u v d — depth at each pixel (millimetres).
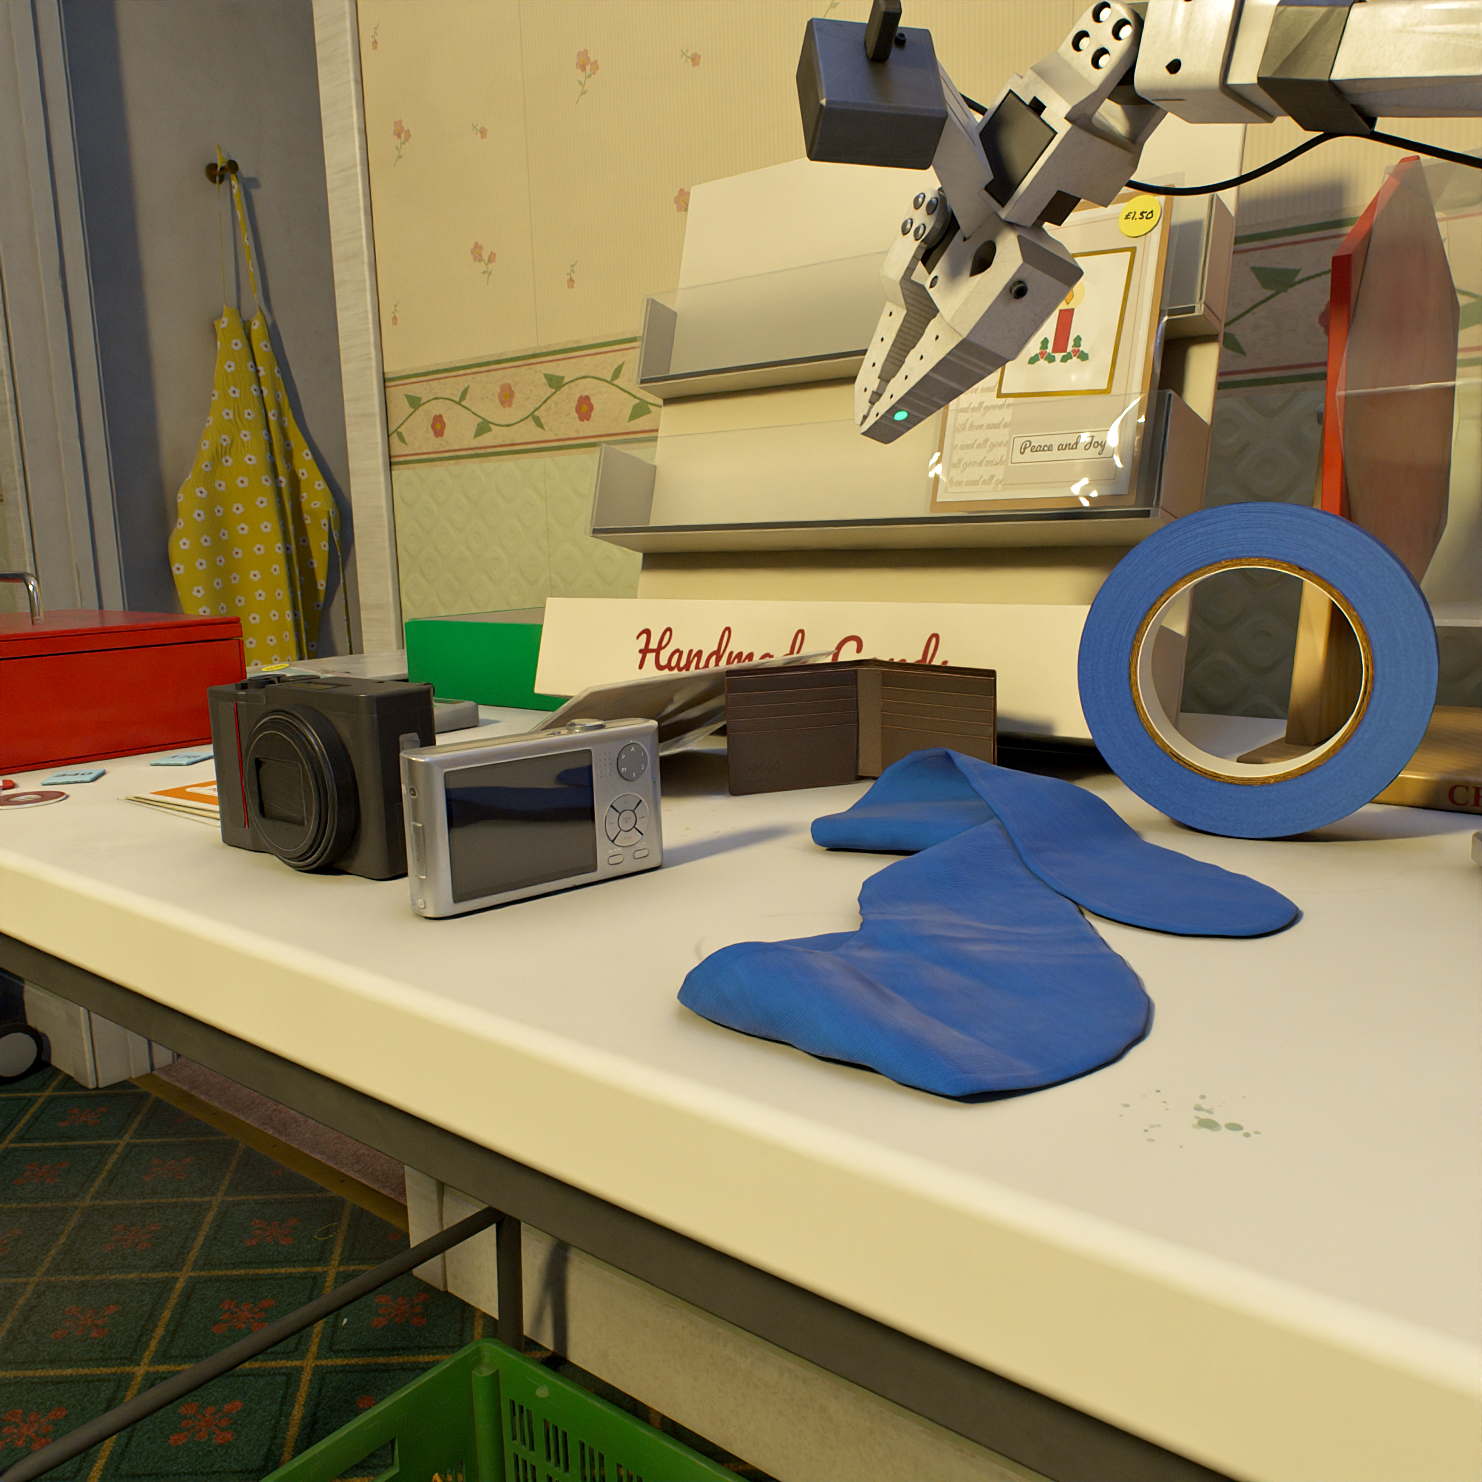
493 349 1195
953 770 490
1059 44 812
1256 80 385
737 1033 305
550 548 1184
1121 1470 244
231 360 2208
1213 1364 205
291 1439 1231
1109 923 379
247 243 2226
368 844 448
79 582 1944
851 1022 281
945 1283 237
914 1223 240
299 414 2376
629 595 1127
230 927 404
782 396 789
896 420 503
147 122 2120
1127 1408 216
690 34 996
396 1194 1685
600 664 750
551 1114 306
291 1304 1449
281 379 2294
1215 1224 217
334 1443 985
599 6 1052
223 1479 1181
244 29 2236
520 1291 1238
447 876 400
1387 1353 188
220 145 2219
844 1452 1101
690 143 1012
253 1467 1195
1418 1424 186
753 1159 265
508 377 1187
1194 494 612
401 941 383
